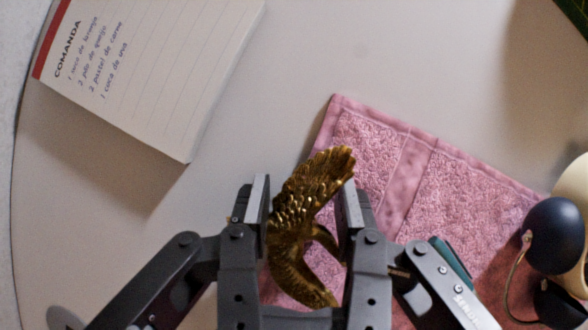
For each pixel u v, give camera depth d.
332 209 0.152
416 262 0.087
